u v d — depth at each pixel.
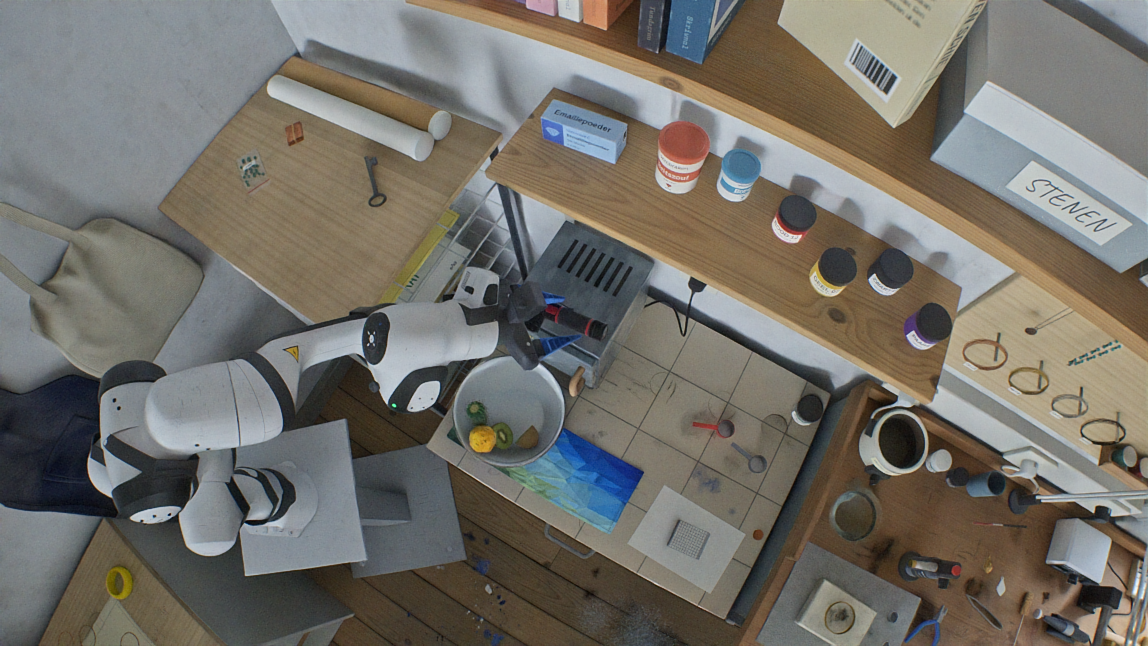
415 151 0.934
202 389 0.545
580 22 0.404
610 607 1.744
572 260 1.037
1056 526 0.894
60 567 1.055
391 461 1.939
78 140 0.756
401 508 1.792
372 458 1.945
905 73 0.319
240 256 0.927
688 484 1.118
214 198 0.982
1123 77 0.269
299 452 1.203
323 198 0.960
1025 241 0.321
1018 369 0.680
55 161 0.731
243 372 0.587
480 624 1.738
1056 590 0.858
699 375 1.200
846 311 0.678
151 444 0.534
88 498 1.078
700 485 1.116
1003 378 0.760
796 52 0.387
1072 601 0.844
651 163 0.769
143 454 0.519
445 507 1.875
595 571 1.790
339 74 1.020
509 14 0.412
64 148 0.736
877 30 0.318
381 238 0.921
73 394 0.946
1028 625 0.841
